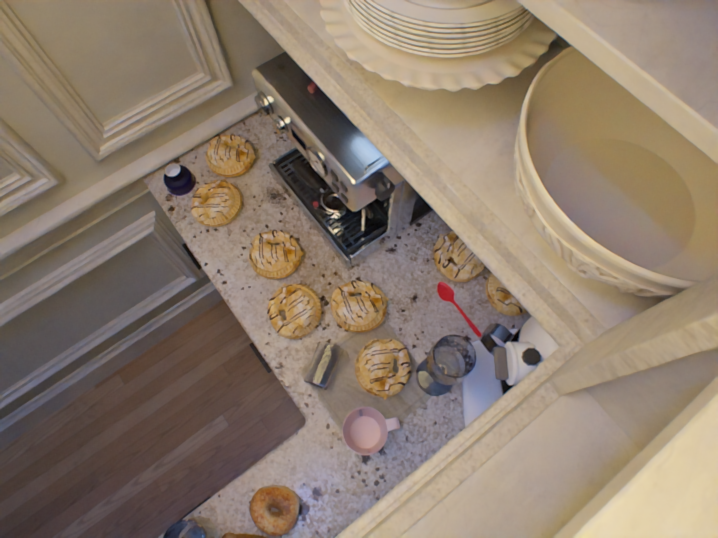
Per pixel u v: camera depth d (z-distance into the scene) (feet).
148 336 6.150
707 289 1.073
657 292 1.415
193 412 6.112
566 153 1.852
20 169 3.168
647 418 1.392
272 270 3.438
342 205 3.444
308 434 3.147
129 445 5.967
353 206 2.755
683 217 1.743
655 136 1.836
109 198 3.911
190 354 6.396
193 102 3.635
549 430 1.562
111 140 3.469
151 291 5.478
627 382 1.370
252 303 3.492
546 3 1.131
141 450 5.943
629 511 0.683
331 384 3.265
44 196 3.533
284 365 3.319
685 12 1.101
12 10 2.466
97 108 3.252
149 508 5.695
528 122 1.617
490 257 1.926
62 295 4.537
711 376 1.067
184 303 6.141
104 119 3.354
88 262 4.312
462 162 1.956
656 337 1.024
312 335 3.398
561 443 1.547
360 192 2.636
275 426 6.040
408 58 1.752
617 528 0.675
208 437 5.997
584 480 1.504
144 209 4.339
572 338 1.770
